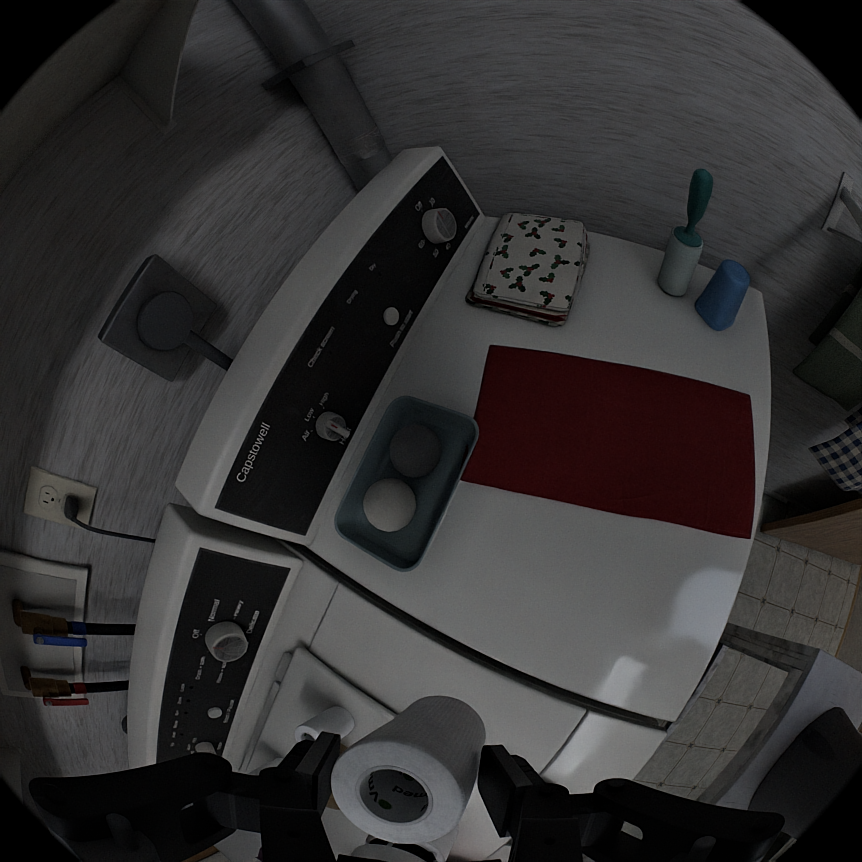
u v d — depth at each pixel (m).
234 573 0.359
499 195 0.521
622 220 0.436
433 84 0.319
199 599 0.324
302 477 0.412
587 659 0.296
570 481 0.365
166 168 0.226
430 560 0.391
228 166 0.298
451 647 0.358
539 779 0.062
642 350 0.383
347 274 0.384
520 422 0.407
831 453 0.231
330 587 0.419
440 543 0.394
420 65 0.284
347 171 0.442
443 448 0.424
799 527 0.621
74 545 0.270
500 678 0.319
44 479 0.218
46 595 0.209
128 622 0.363
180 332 0.302
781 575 0.756
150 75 0.093
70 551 0.263
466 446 0.414
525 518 0.372
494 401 0.426
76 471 0.267
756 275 0.334
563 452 0.379
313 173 0.421
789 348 0.389
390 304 0.448
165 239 0.282
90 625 0.258
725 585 0.262
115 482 0.328
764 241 0.269
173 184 0.248
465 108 0.353
